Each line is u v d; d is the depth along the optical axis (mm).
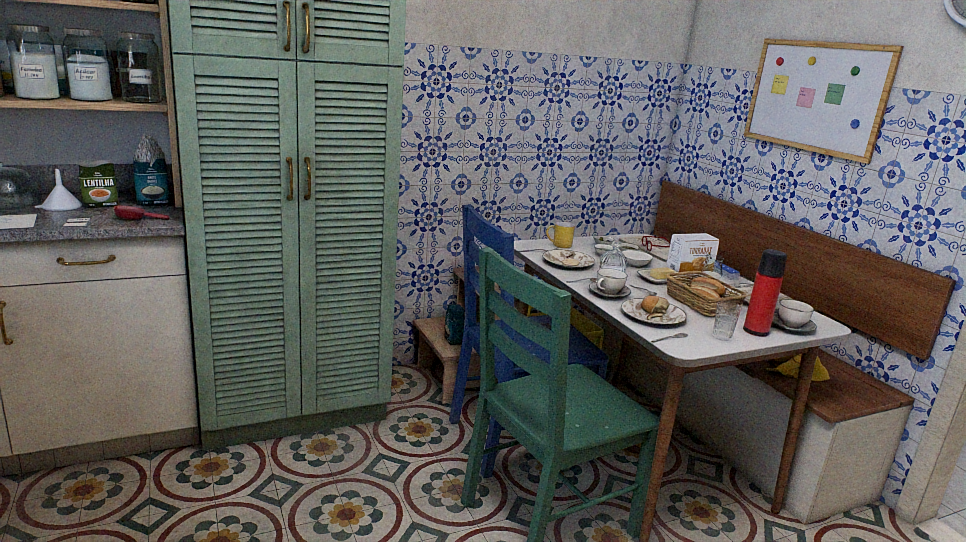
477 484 2418
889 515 2446
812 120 2659
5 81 2113
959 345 2212
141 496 2215
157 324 2221
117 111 2346
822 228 2664
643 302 2135
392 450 2569
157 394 2304
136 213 2108
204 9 1934
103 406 2241
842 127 2542
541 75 2996
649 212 3541
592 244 2811
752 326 2028
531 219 3244
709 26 3137
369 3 2111
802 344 2027
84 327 2128
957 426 2279
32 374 2112
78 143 2330
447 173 2971
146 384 2276
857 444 2314
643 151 3383
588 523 2271
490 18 2804
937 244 2264
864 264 2480
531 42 2920
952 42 2175
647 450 2102
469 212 2430
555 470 1896
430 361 3210
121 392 2250
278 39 2034
